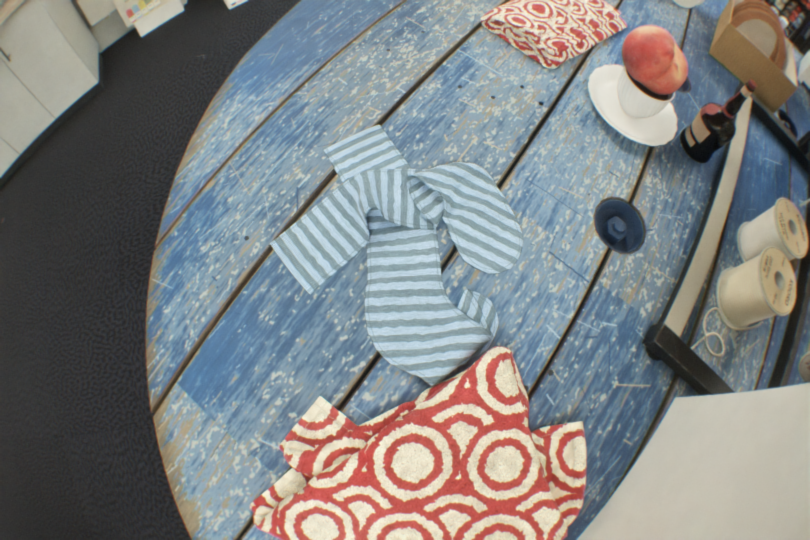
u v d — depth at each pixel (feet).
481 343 1.231
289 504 1.027
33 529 2.555
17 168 4.594
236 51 5.076
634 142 1.550
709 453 0.787
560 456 1.125
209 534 1.031
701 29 1.930
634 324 1.288
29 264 3.966
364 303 1.299
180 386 1.215
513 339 1.280
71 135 4.724
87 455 3.164
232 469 1.125
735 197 1.471
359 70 1.662
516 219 1.413
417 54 1.695
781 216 1.122
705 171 1.513
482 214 1.404
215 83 4.860
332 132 1.546
